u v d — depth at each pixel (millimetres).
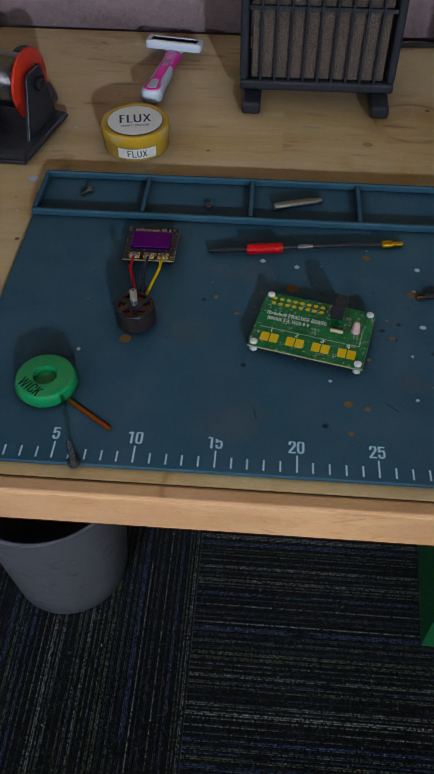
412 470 443
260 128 701
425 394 482
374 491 437
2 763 1024
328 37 687
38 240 586
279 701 1078
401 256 573
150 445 455
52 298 542
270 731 1051
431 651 1126
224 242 585
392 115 717
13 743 1040
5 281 559
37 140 672
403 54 800
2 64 642
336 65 707
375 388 485
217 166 660
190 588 1192
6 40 821
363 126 704
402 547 1240
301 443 456
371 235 591
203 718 1062
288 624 1153
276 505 431
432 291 547
